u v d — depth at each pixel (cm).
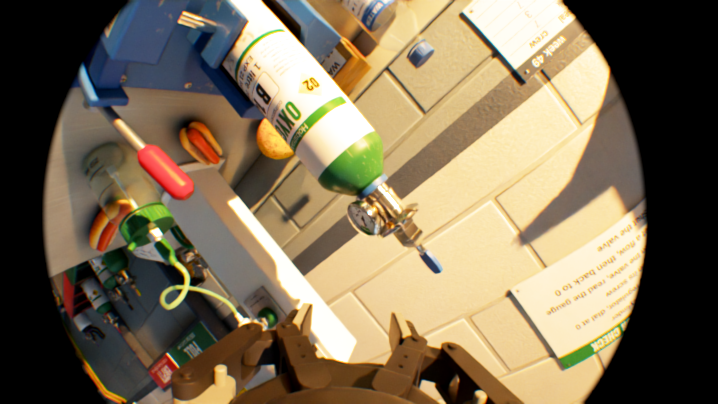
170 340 125.9
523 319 60.8
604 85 41.9
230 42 23.4
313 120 24.1
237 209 54.0
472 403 9.5
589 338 54.9
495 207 56.4
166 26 17.0
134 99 29.0
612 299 50.8
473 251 60.7
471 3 46.4
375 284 72.7
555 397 62.5
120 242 52.8
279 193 75.6
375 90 58.6
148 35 16.5
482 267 61.0
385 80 57.2
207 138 42.8
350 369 11.0
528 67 46.2
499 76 49.1
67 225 35.3
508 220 56.4
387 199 26.5
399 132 59.3
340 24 46.1
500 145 52.7
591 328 54.2
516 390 66.3
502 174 54.1
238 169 68.3
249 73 24.9
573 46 42.2
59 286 122.2
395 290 71.0
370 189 26.2
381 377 9.2
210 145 46.4
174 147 42.5
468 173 56.5
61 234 35.3
